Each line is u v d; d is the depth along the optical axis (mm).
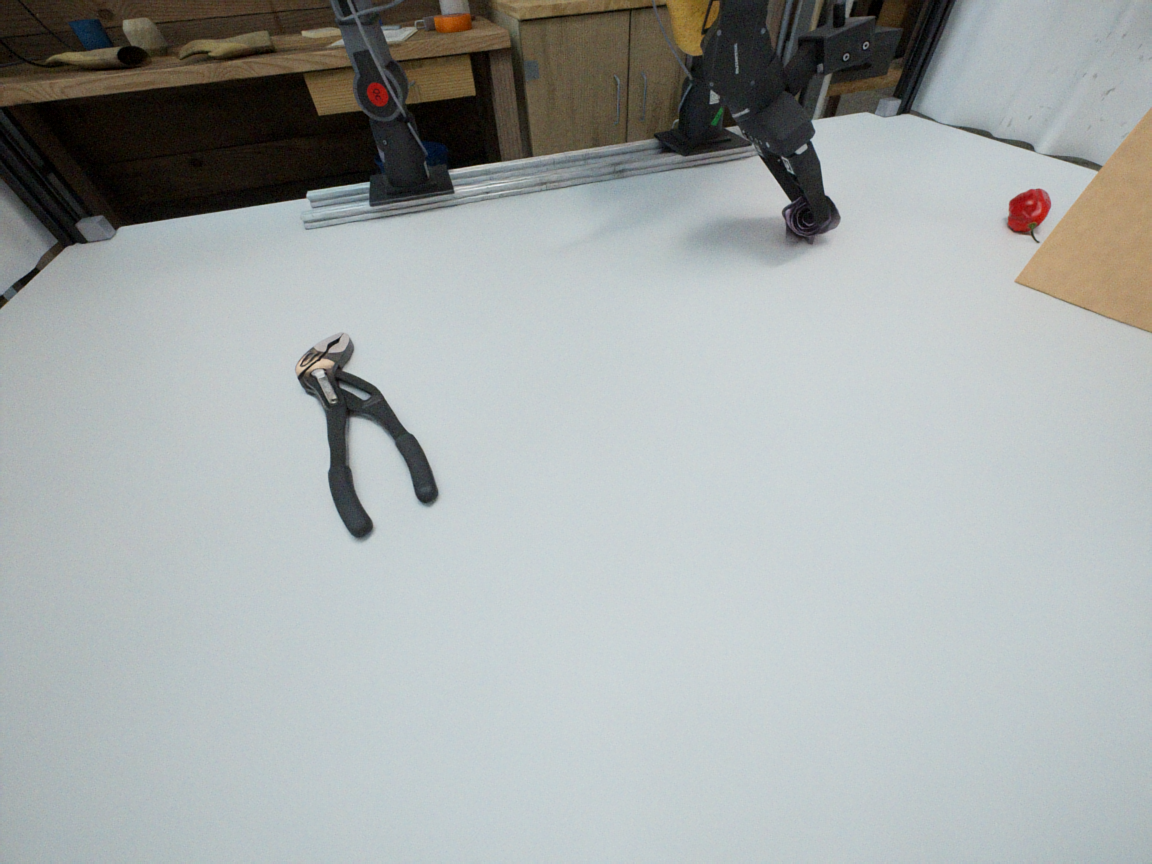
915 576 279
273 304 539
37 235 669
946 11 807
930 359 413
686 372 418
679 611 271
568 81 1533
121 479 365
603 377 419
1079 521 298
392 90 597
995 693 235
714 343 445
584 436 371
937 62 875
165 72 1218
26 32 1440
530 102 1542
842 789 212
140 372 461
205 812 218
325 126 1827
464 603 281
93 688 259
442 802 216
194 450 383
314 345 456
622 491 332
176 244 670
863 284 503
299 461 368
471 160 2067
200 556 313
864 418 368
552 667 254
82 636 280
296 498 343
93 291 584
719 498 324
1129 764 213
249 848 209
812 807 208
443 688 250
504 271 564
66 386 451
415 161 683
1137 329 427
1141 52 630
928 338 433
